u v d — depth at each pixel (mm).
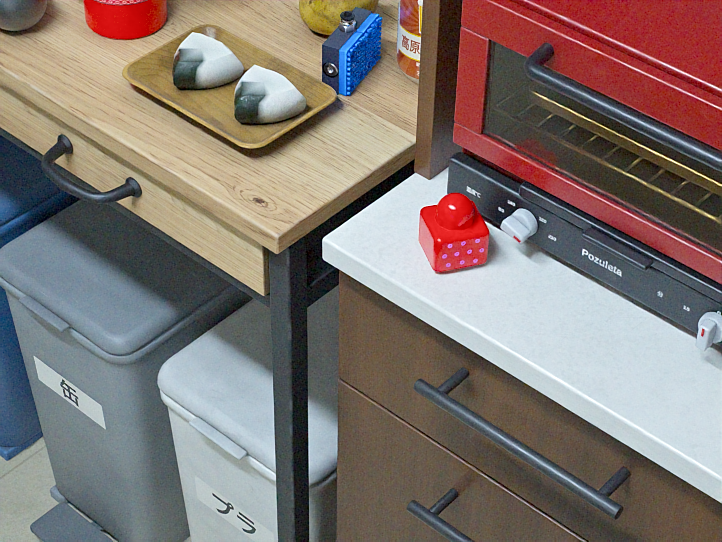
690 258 1163
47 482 2231
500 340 1206
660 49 1118
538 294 1246
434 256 1248
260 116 1388
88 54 1487
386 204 1328
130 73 1436
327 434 1696
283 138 1395
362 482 1490
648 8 1158
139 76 1442
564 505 1285
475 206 1268
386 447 1428
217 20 1536
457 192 1305
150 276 1882
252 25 1531
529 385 1203
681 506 1183
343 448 1482
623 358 1194
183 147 1382
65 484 2152
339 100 1439
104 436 1964
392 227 1305
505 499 1339
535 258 1279
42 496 2212
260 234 1309
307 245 1347
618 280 1225
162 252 1915
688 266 1169
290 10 1552
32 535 2160
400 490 1450
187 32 1483
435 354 1302
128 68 1438
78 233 1939
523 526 1341
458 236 1239
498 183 1266
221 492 1812
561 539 1313
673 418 1148
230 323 1823
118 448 1954
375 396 1397
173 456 2010
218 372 1763
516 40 1171
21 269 1887
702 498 1162
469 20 1195
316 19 1491
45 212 2040
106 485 2049
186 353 1785
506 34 1175
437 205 1247
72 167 1496
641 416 1149
